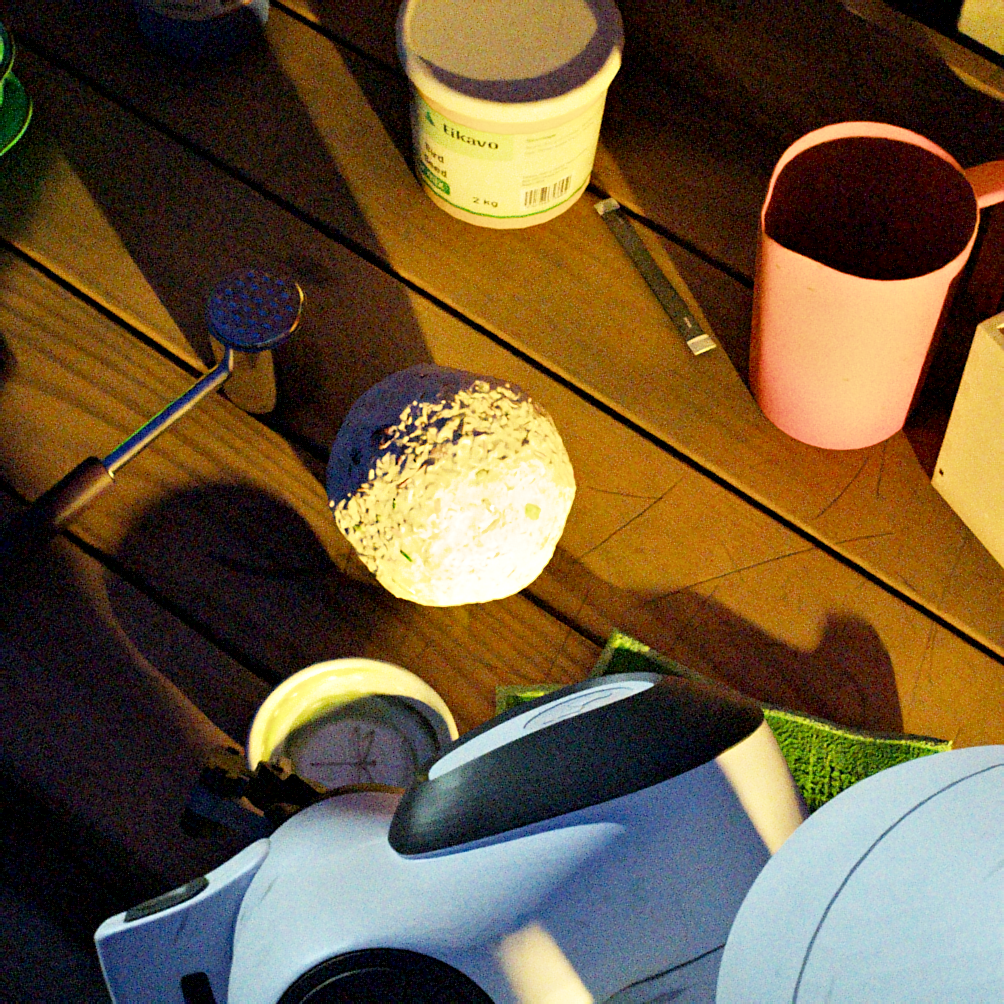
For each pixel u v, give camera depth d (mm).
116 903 1656
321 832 761
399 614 1191
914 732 1172
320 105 1370
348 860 708
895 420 1253
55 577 1190
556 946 657
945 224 1214
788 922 475
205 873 1108
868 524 1237
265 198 1330
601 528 1225
